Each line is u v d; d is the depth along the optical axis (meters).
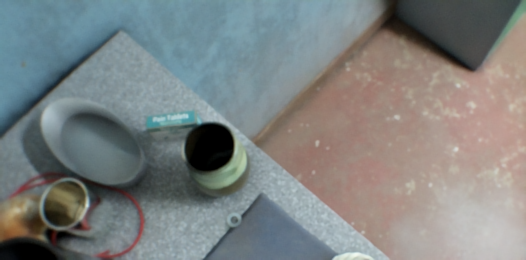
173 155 0.605
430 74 1.689
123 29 0.696
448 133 1.606
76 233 0.522
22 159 0.601
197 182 0.535
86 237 0.550
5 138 0.612
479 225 1.494
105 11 0.639
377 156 1.573
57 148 0.584
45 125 0.582
